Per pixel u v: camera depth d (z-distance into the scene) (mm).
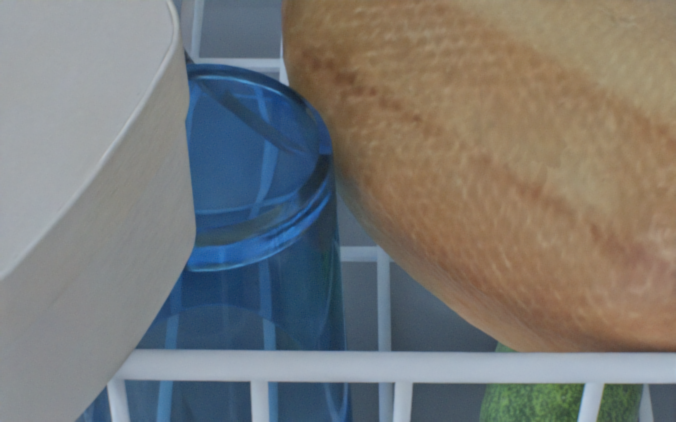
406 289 545
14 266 310
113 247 343
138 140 337
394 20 414
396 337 532
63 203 319
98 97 337
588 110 384
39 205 319
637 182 373
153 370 369
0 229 315
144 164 342
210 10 637
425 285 430
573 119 385
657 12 391
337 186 431
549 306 387
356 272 550
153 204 355
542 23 396
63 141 329
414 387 519
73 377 348
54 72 342
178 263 378
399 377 370
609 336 379
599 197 378
